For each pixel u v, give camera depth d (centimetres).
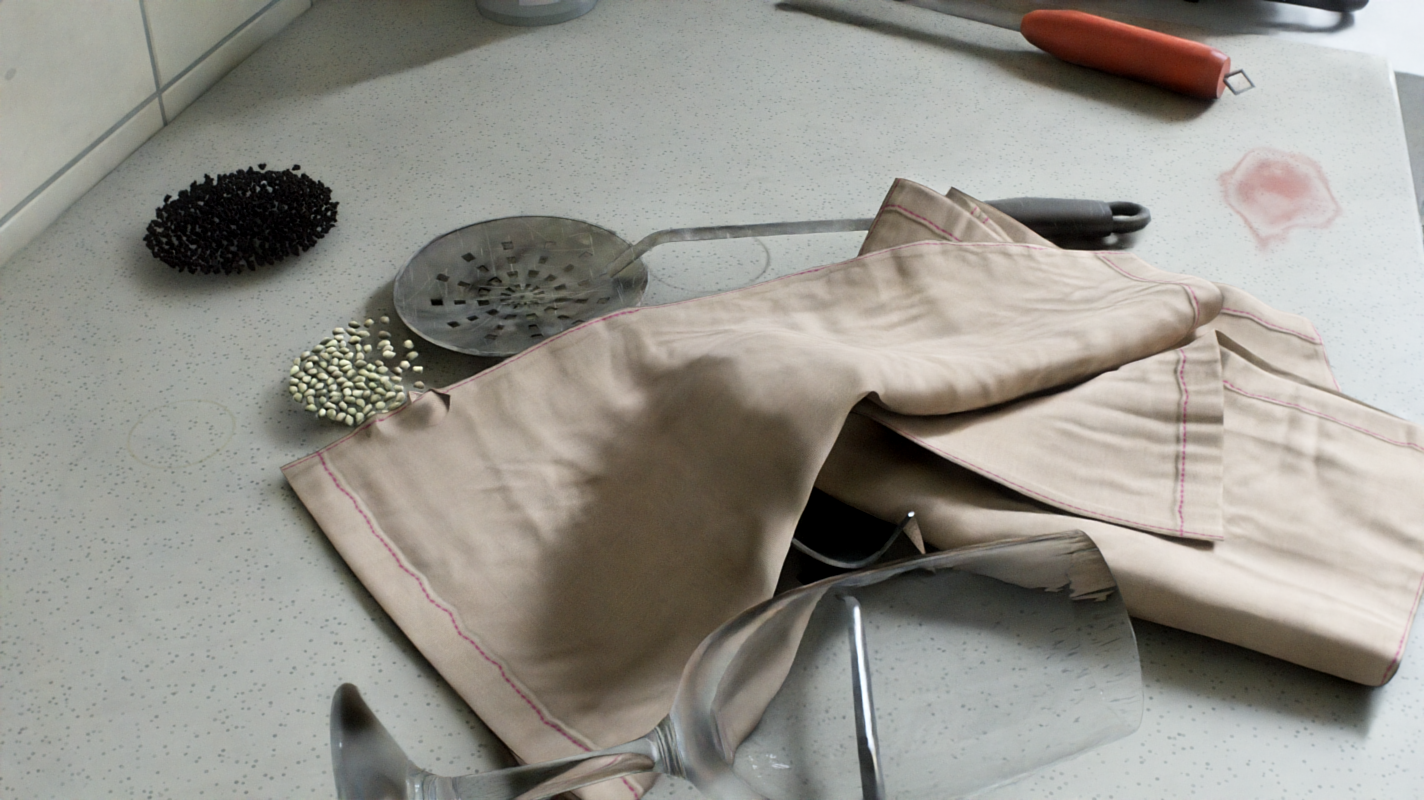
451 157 72.3
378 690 46.1
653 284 63.5
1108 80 78.4
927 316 60.1
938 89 77.4
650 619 46.7
